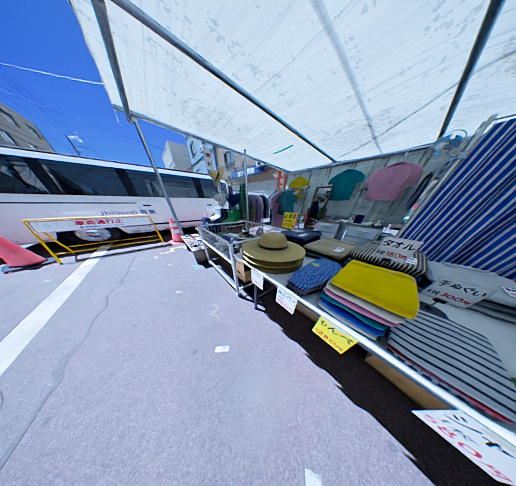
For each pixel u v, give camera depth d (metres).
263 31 0.613
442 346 0.268
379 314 0.264
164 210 2.715
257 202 2.390
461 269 0.504
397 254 0.403
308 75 0.805
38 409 0.532
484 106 0.959
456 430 0.222
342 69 0.765
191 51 0.727
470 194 0.988
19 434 0.475
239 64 0.780
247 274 1.158
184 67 0.826
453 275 0.467
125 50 0.751
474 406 0.208
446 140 0.936
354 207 2.288
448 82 0.817
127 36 0.688
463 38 0.616
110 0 0.549
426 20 0.560
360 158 1.951
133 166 2.280
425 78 0.793
